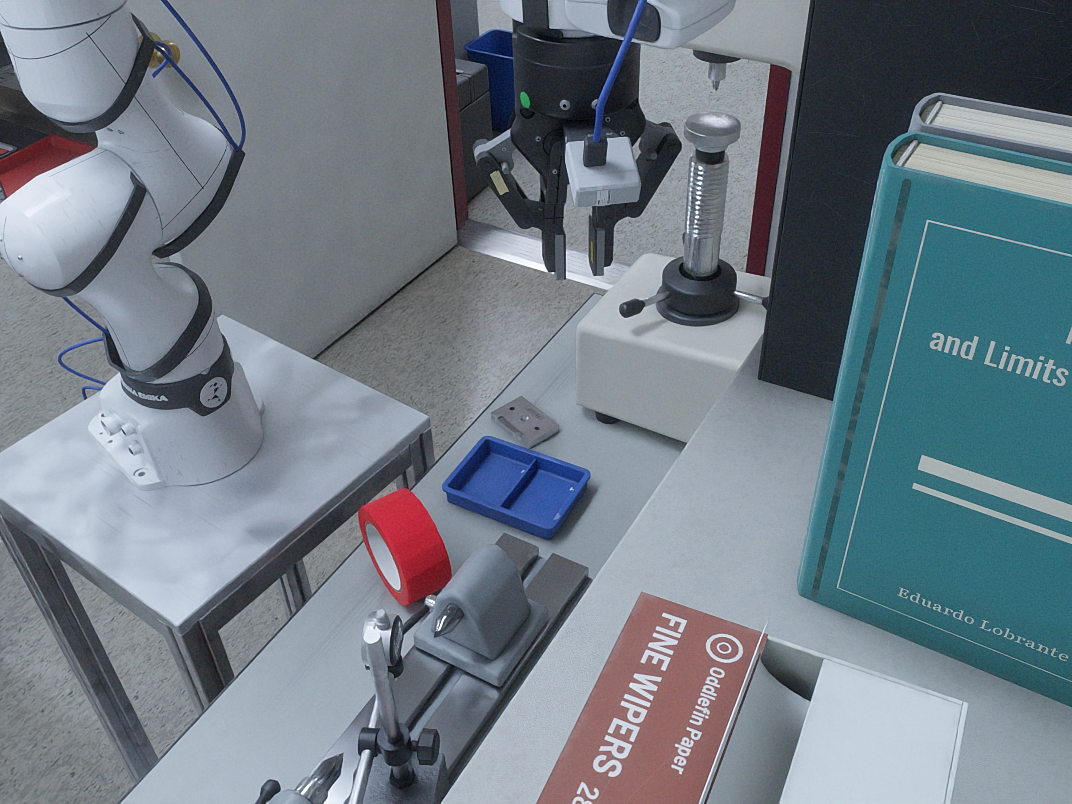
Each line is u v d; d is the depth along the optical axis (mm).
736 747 370
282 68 2383
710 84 4161
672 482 578
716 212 1147
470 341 2895
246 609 2196
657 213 3401
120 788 1890
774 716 387
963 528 438
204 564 1112
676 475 582
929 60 484
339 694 1027
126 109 945
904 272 384
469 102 3294
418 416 1287
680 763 358
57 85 907
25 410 2716
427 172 3001
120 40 917
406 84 2787
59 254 954
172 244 1068
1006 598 447
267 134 2411
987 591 451
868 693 378
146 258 1031
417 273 3128
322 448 1247
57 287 982
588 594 520
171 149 1002
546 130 627
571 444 1296
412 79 2802
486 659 932
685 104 4025
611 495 1227
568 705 471
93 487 1206
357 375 2792
